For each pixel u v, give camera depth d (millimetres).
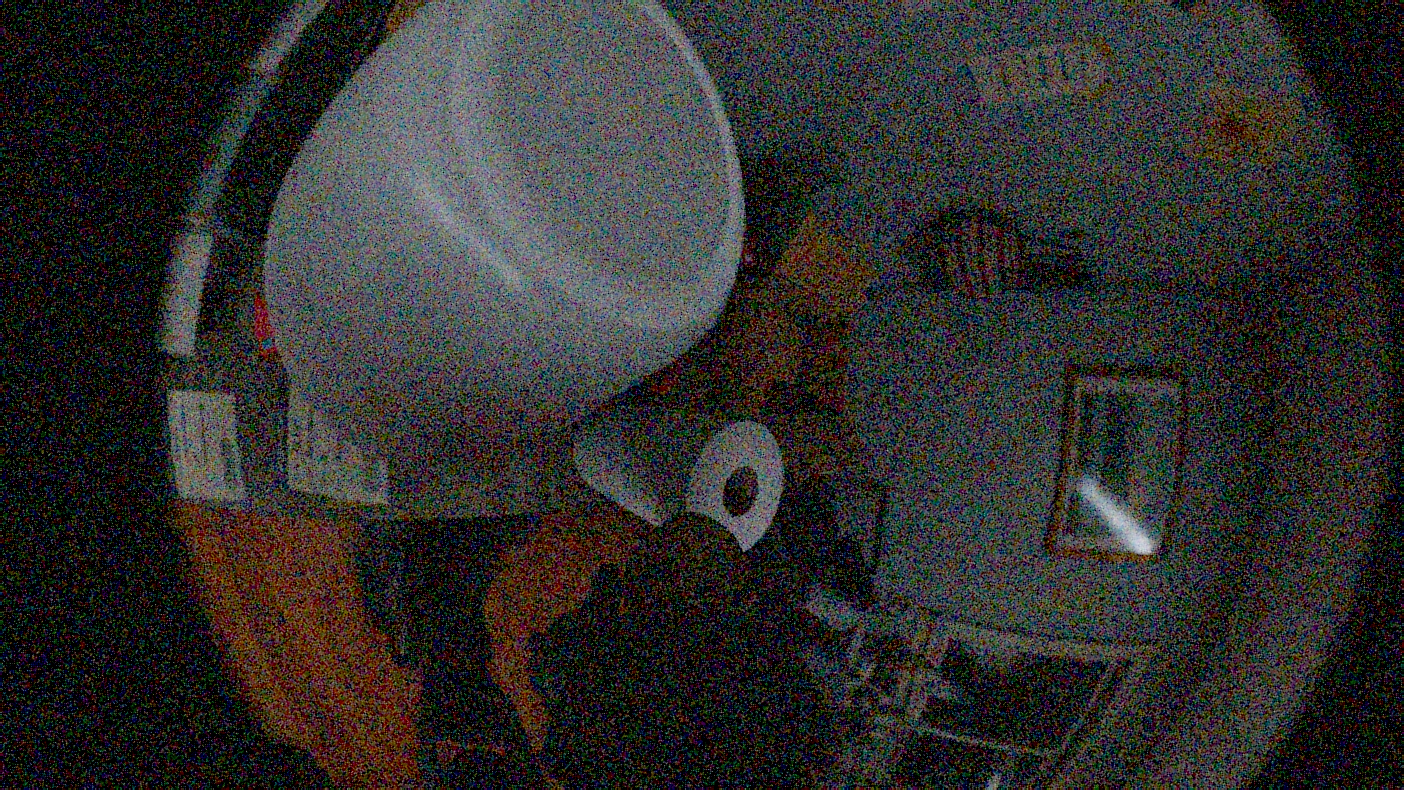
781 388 720
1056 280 792
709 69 366
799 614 114
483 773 133
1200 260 441
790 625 107
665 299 79
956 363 1123
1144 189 360
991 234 632
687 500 248
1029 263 845
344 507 151
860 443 665
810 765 57
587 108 52
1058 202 527
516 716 262
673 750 54
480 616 443
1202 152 188
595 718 59
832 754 58
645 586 147
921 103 392
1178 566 531
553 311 53
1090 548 760
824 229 510
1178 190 303
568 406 84
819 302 626
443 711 174
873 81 368
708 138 101
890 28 268
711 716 68
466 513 271
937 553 1095
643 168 71
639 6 58
